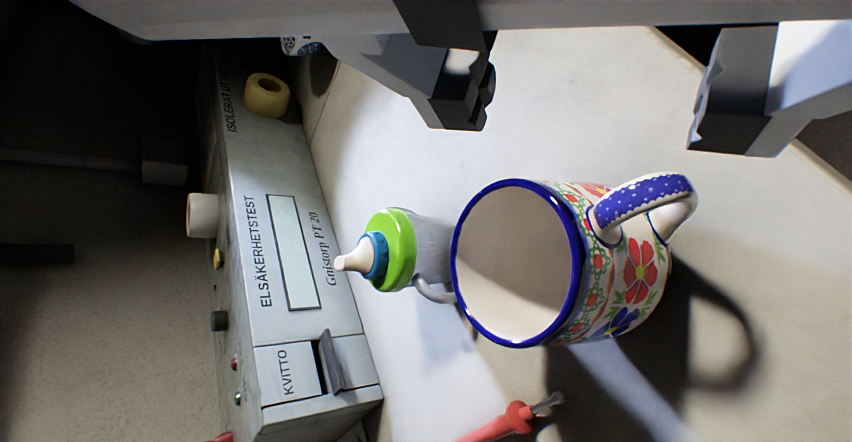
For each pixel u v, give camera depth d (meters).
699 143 0.080
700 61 0.996
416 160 0.435
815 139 0.823
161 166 0.885
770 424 0.188
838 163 0.795
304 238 0.579
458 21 0.053
